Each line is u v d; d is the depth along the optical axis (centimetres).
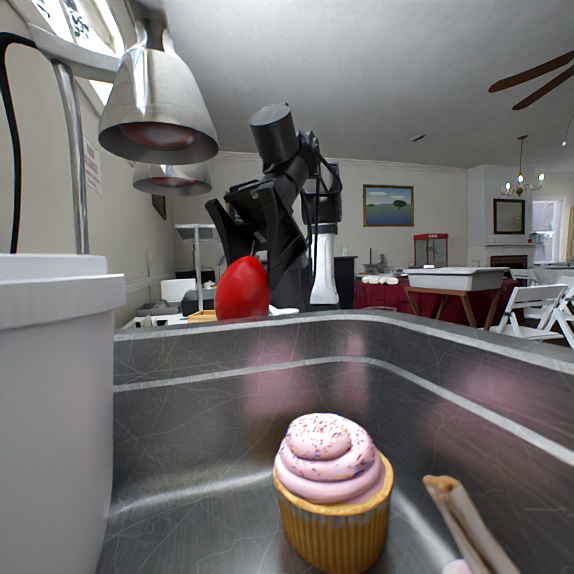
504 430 12.7
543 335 203.7
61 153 92.4
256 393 20.7
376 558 13.9
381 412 20.6
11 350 8.7
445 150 566.6
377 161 619.6
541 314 272.7
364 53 291.0
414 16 255.8
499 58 319.7
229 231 41.0
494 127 469.3
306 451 14.0
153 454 18.5
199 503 17.4
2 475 9.1
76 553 11.5
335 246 614.3
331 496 13.0
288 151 40.3
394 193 642.8
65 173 94.4
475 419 14.0
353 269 400.9
